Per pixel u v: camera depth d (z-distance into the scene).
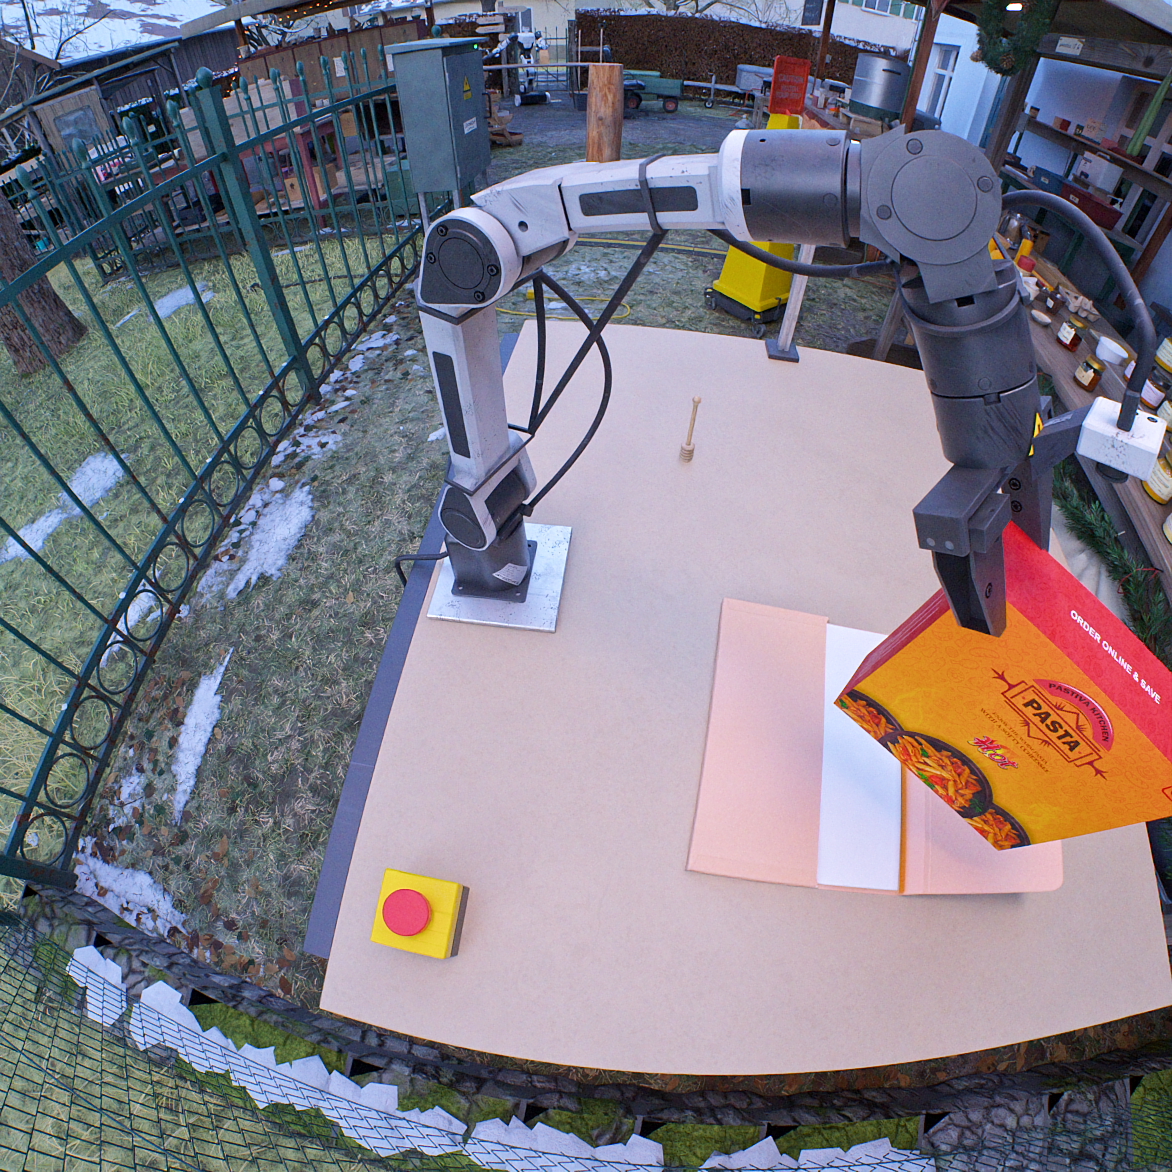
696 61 7.166
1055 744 0.259
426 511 1.801
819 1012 0.387
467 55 1.908
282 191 3.888
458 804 0.515
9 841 0.886
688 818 0.503
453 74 1.847
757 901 0.453
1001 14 0.760
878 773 0.509
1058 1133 0.524
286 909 1.105
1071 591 0.244
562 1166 0.617
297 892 1.131
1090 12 1.502
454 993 0.412
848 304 2.689
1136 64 0.658
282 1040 0.783
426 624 0.631
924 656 0.317
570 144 4.965
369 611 1.584
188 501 1.539
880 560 0.673
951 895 0.434
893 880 0.445
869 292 2.813
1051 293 1.160
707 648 0.607
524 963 0.429
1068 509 0.889
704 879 0.469
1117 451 0.157
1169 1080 0.561
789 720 0.545
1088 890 0.408
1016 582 0.247
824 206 0.188
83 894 1.057
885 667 0.355
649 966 0.425
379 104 4.845
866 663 0.423
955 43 3.918
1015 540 0.261
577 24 6.854
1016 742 0.287
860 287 2.845
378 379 2.250
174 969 0.856
